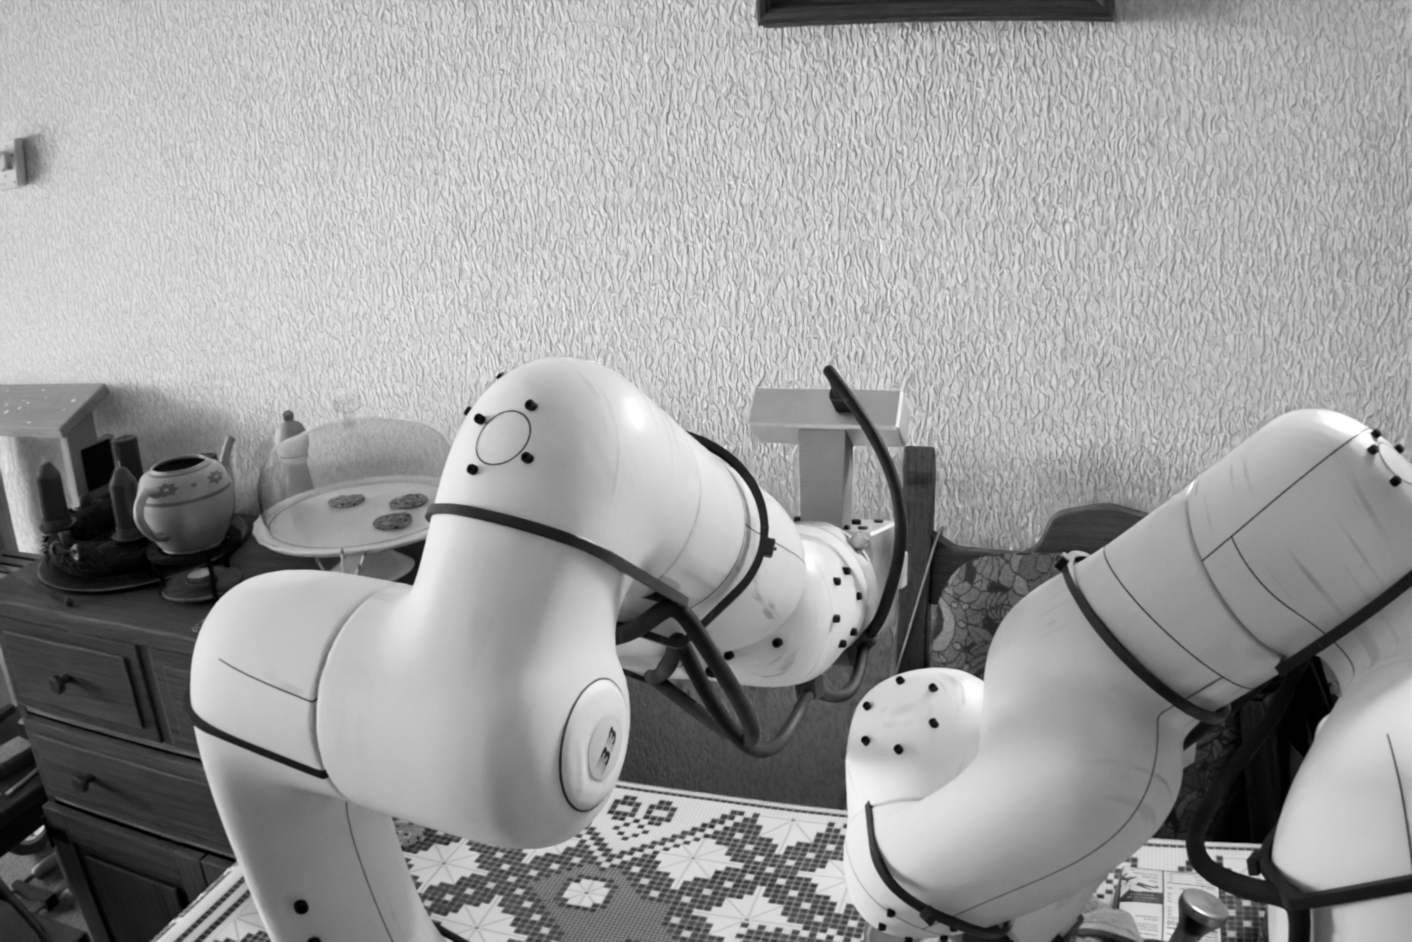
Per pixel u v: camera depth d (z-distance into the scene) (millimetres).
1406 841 257
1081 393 1347
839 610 567
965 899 445
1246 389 1280
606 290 1496
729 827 1051
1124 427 1342
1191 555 379
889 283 1379
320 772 362
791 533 493
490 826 338
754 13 1321
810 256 1399
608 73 1401
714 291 1451
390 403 1657
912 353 1397
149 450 1850
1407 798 262
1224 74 1174
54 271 1805
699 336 1477
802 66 1326
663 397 1519
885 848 461
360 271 1604
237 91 1575
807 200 1377
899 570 611
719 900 947
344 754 352
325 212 1592
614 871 993
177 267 1710
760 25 1277
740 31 1334
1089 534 1285
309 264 1627
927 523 1332
